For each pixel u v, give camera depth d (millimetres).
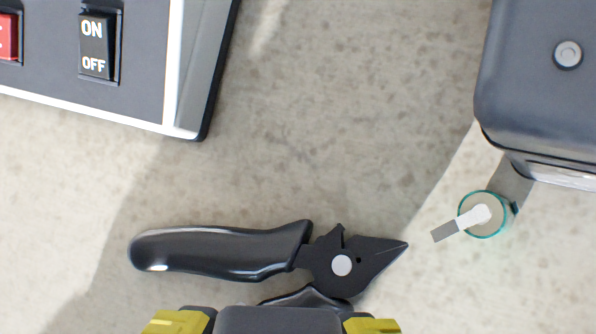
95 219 309
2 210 327
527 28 119
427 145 260
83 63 269
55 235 316
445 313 254
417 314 257
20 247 322
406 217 261
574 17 116
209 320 213
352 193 269
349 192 270
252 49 288
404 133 264
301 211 276
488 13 256
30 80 287
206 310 216
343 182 271
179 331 200
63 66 278
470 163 255
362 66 271
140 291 298
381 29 270
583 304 238
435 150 259
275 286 277
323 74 277
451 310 253
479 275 251
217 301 285
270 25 286
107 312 303
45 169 320
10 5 281
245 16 290
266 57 286
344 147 272
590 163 135
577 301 238
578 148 118
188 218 293
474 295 251
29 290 319
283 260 264
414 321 257
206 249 276
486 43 124
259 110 285
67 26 272
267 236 268
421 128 262
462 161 256
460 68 258
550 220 243
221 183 289
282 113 281
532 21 118
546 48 117
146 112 267
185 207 293
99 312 305
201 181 292
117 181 306
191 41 261
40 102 312
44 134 322
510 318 246
